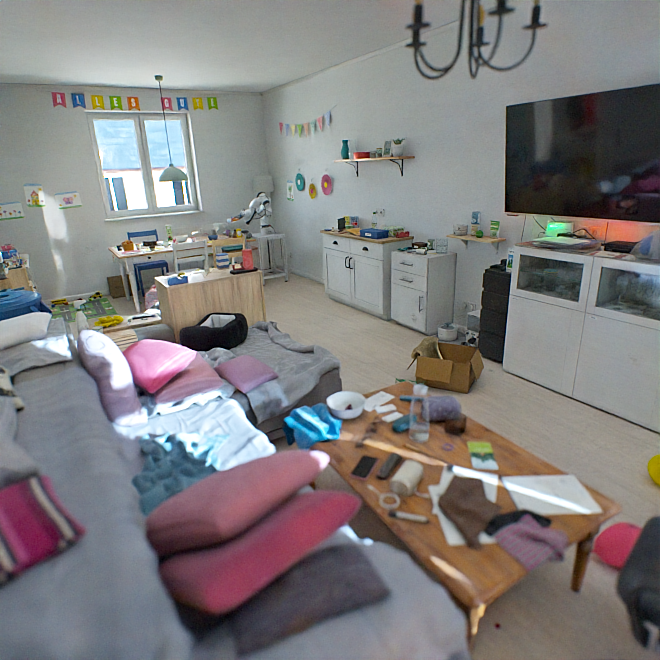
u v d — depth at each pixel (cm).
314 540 124.3
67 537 110.1
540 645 162.9
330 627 114.4
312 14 354.4
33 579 103.6
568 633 166.5
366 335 467.4
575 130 309.0
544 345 336.5
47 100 573.5
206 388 257.4
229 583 106.6
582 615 172.8
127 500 128.7
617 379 295.9
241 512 125.4
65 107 583.4
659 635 124.8
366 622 114.9
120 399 224.4
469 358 366.8
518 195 361.5
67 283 640.4
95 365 210.6
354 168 556.0
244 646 107.8
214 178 710.3
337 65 536.4
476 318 415.3
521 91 354.7
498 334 382.3
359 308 546.8
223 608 104.8
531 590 184.0
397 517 164.7
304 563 127.0
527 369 353.7
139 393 270.6
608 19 293.7
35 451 154.5
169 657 97.7
